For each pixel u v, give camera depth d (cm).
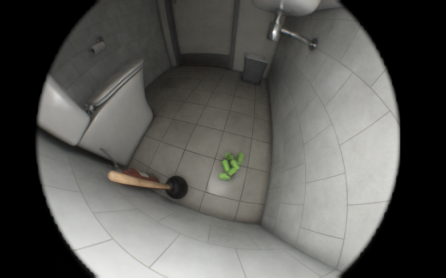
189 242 15.0
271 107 78.2
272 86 81.4
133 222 12.4
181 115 73.9
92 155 28.2
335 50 10.5
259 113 76.7
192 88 91.1
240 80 100.6
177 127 68.6
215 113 75.1
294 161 34.1
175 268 6.3
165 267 5.8
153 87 96.5
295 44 34.5
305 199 20.7
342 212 7.4
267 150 61.6
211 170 55.5
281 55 58.7
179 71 113.3
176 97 84.7
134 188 33.0
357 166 7.6
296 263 7.1
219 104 79.9
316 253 6.9
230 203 46.8
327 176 15.7
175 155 58.9
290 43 40.4
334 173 13.7
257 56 80.7
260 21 50.2
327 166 16.7
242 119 73.0
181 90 89.9
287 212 26.1
